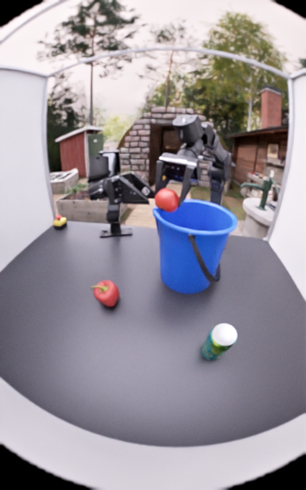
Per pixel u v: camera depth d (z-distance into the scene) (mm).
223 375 300
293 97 429
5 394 96
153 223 2817
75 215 2731
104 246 799
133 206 3505
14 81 296
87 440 92
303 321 395
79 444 66
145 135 4841
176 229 424
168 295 555
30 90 440
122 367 325
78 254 729
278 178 3244
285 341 349
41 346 323
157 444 135
